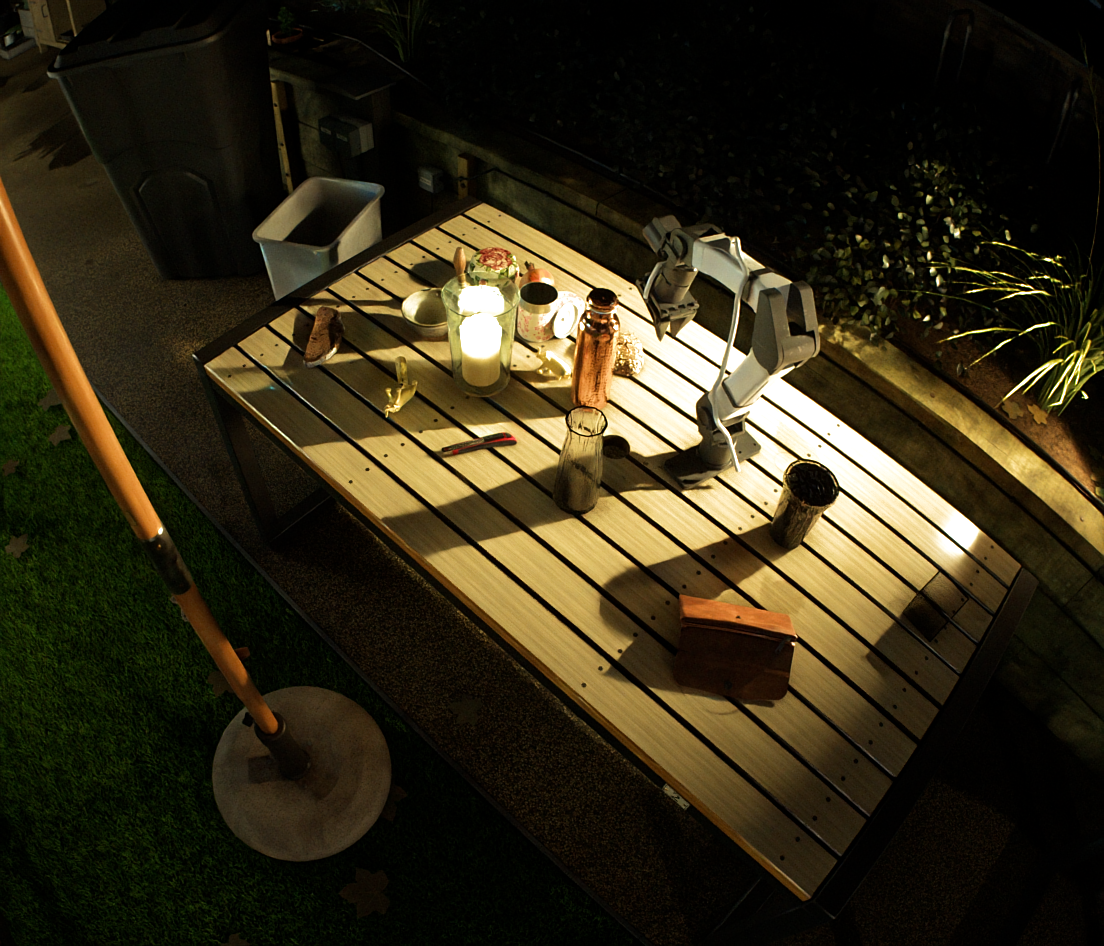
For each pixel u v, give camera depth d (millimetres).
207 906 1797
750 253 1998
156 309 2862
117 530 2349
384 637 2154
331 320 1681
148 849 1861
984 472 1702
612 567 1378
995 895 1743
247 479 2005
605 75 2121
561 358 1630
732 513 1434
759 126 1853
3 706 2053
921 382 1753
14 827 1876
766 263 1981
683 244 1226
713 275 1210
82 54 1884
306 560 2276
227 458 2468
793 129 1766
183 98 2090
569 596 1350
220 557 2289
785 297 1123
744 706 1249
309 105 2737
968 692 1248
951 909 1738
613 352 1424
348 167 2649
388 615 2187
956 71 4461
